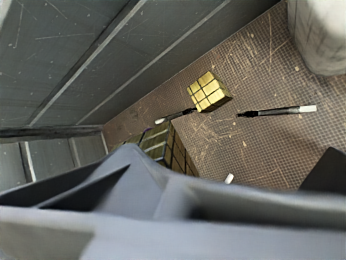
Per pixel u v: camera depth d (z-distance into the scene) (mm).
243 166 355
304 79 299
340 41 156
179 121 432
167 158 100
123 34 256
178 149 130
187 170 129
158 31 275
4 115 337
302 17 199
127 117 529
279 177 322
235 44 357
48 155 448
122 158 104
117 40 262
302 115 302
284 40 313
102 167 100
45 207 53
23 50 222
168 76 429
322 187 231
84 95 373
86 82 332
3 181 365
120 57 300
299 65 302
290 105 310
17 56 227
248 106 347
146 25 255
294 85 307
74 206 61
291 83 309
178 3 240
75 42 239
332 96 280
